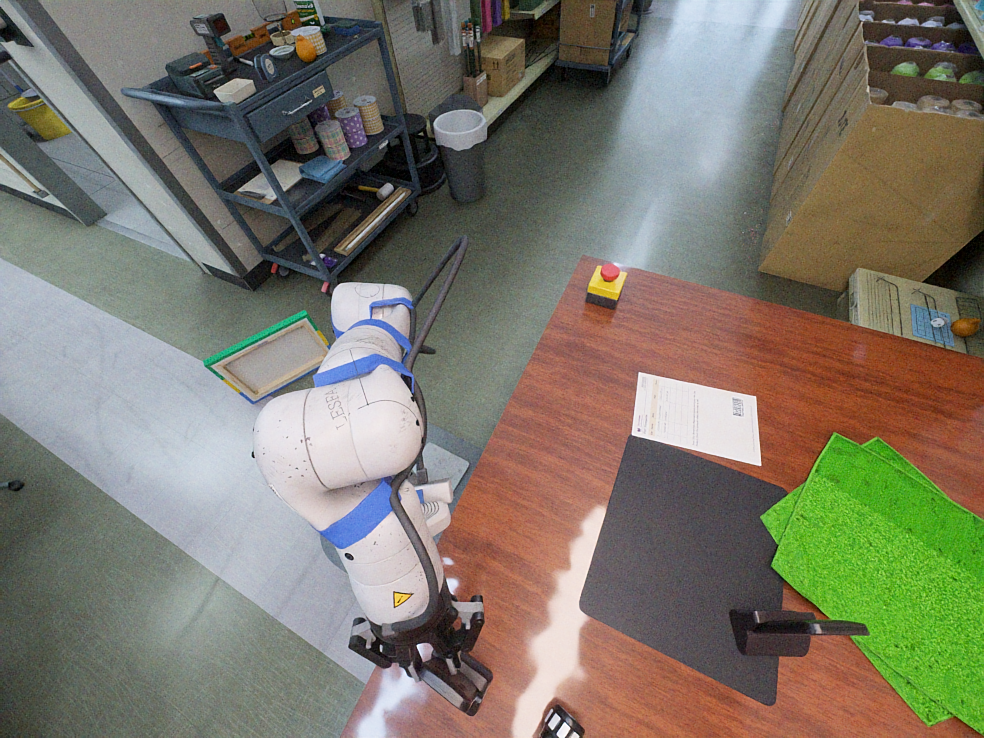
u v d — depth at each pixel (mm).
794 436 663
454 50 2427
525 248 2104
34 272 2220
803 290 1834
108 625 1201
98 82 1249
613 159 2564
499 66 2680
